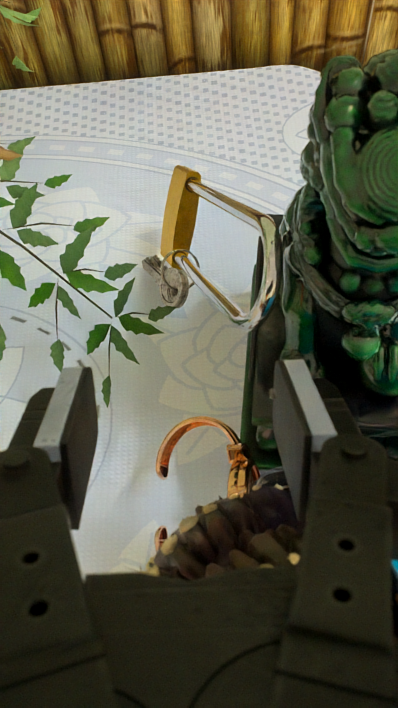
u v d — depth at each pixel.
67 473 0.118
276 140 0.390
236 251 0.340
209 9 0.423
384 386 0.202
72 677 0.061
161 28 0.433
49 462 0.108
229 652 0.073
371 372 0.202
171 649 0.073
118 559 0.250
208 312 0.318
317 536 0.082
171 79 0.428
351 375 0.218
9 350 0.312
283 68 0.426
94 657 0.063
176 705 0.067
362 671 0.061
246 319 0.208
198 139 0.396
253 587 0.082
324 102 0.150
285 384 0.136
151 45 0.443
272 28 0.437
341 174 0.144
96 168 0.387
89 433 0.142
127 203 0.367
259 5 0.423
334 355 0.212
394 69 0.143
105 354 0.307
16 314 0.325
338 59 0.151
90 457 0.142
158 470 0.238
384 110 0.141
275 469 0.180
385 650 0.065
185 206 0.292
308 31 0.441
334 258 0.176
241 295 0.323
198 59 0.455
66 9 0.418
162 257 0.341
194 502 0.262
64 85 0.434
